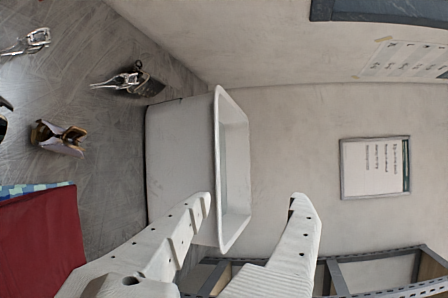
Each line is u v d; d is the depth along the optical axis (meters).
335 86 1.019
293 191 1.048
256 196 1.079
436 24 0.424
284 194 1.055
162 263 0.086
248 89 1.096
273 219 1.062
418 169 0.930
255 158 1.083
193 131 0.515
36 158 0.271
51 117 0.298
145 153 0.546
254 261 1.021
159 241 0.089
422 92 0.929
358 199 0.989
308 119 1.041
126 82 0.398
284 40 0.627
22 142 0.249
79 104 0.355
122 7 0.427
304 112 1.045
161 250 0.086
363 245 0.975
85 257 0.340
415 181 0.932
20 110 0.245
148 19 0.489
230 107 0.664
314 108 1.037
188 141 0.517
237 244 1.090
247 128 0.890
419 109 0.933
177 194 0.518
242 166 0.886
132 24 0.500
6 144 0.225
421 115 0.931
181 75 0.764
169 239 0.091
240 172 0.886
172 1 0.432
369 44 0.613
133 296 0.051
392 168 0.954
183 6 0.454
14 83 0.233
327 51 0.689
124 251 0.083
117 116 0.454
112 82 0.438
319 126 1.031
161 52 0.634
